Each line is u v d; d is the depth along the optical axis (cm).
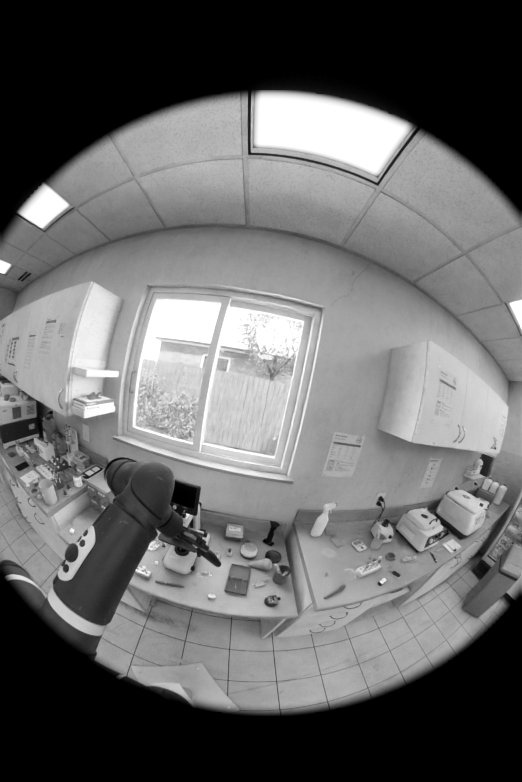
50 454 64.0
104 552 10.6
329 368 94.0
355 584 50.1
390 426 86.9
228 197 53.6
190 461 92.6
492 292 40.2
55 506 38.3
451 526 74.1
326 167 27.3
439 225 30.5
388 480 104.2
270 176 38.1
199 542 35.7
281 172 34.9
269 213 66.2
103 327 73.3
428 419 66.3
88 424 88.9
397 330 93.7
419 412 67.2
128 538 14.6
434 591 59.9
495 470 115.9
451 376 65.0
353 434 98.6
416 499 109.4
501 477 99.5
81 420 88.1
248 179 40.7
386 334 93.6
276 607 45.4
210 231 80.5
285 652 37.3
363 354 94.1
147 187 32.6
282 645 44.3
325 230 72.4
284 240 84.2
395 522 99.6
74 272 71.7
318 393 95.0
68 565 5.7
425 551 61.4
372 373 95.6
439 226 31.2
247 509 100.1
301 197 50.4
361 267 88.2
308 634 54.3
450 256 44.5
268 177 38.8
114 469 27.1
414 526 74.9
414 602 58.8
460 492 90.4
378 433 99.6
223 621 62.3
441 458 106.9
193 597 42.6
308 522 101.0
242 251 84.0
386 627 43.0
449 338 96.6
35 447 59.8
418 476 106.4
